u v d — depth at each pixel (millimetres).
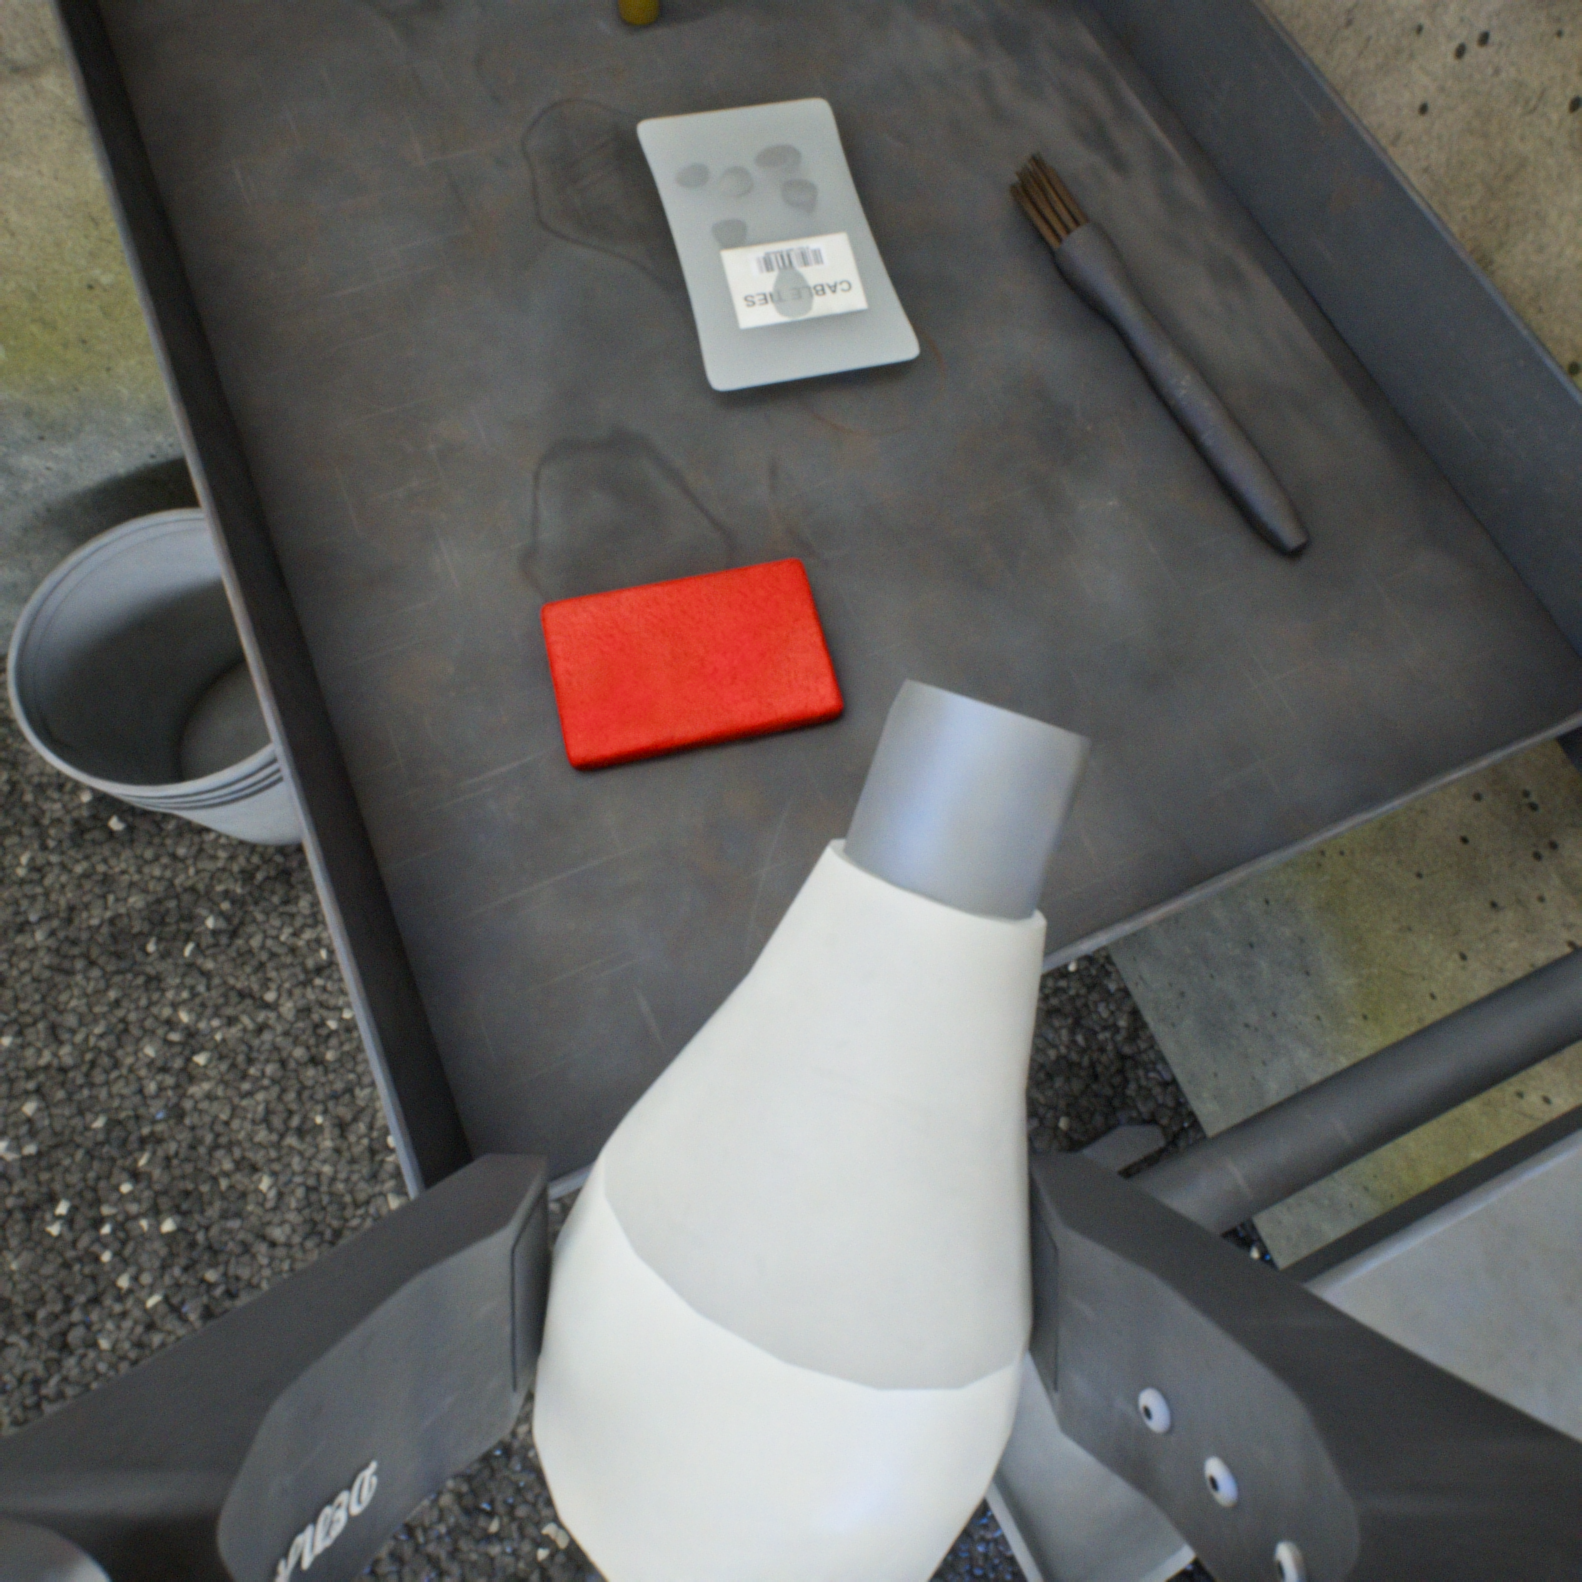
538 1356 129
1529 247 447
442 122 435
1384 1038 743
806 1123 111
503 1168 130
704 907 329
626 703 338
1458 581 389
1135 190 447
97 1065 1041
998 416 402
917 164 444
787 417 395
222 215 411
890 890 115
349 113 434
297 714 301
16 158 716
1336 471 403
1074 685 364
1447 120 459
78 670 982
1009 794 113
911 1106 111
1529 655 380
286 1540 86
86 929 1085
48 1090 1030
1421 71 462
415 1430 104
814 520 380
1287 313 429
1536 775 542
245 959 1085
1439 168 470
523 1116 305
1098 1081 1097
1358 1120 279
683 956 324
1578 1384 225
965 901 115
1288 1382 86
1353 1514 72
